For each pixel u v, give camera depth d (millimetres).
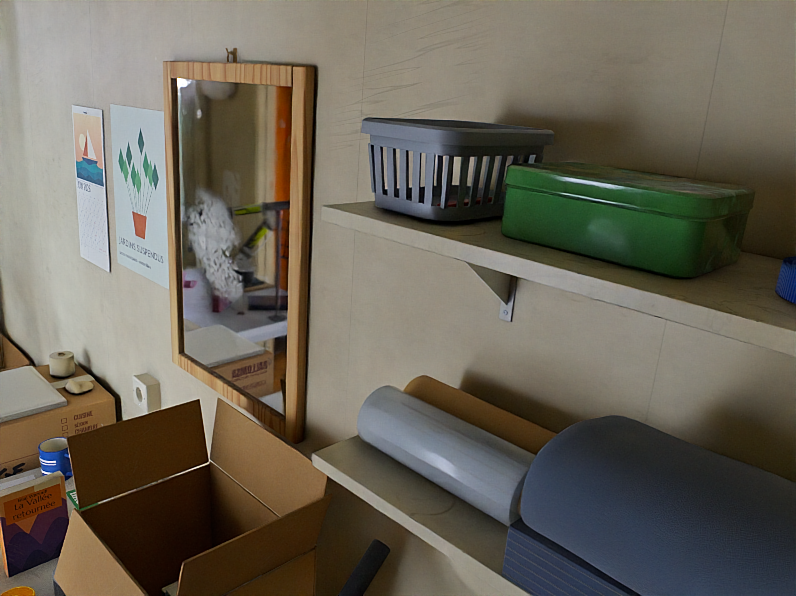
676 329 748
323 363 1227
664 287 519
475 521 744
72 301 2130
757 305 488
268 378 1346
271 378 1338
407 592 1165
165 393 1738
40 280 2331
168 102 1428
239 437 1296
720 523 504
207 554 923
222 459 1339
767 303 496
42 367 2103
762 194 661
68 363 2034
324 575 1344
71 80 1849
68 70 1854
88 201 1885
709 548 494
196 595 966
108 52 1654
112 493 1232
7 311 2711
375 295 1096
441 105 933
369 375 1140
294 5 1121
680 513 519
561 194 605
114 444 1233
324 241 1167
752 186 667
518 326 902
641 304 509
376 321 1105
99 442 1214
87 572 1117
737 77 660
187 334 1567
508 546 648
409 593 1161
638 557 526
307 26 1106
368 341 1127
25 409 1805
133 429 1258
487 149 692
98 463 1213
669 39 700
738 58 656
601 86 763
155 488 1295
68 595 1147
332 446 878
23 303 2527
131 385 1894
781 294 513
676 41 695
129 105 1617
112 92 1673
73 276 2086
